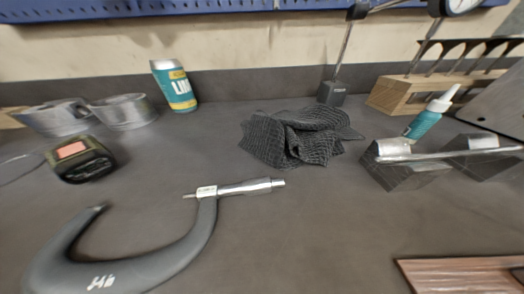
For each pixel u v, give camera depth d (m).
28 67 0.324
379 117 0.266
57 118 0.240
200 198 0.123
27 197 0.143
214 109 0.339
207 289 0.083
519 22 0.298
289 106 0.336
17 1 0.237
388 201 0.124
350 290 0.079
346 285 0.081
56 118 0.239
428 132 0.215
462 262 0.084
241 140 0.206
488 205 0.115
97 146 0.163
